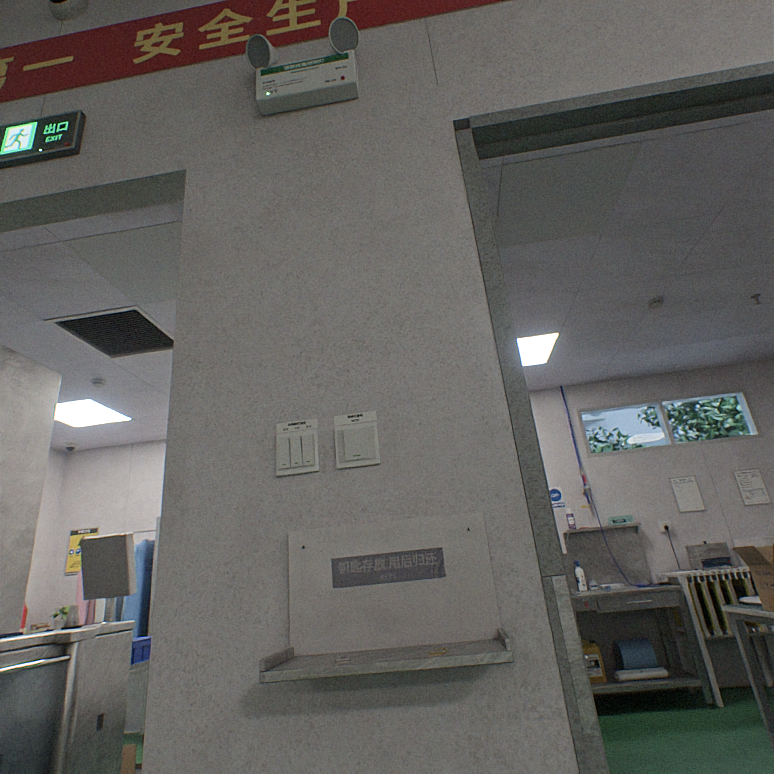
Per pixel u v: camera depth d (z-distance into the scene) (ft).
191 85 4.577
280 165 4.073
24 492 6.952
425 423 3.124
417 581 2.763
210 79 4.572
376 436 3.111
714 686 11.413
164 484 3.211
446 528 2.843
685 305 11.651
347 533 2.907
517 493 2.898
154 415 15.170
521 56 4.150
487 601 2.680
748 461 14.680
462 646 2.450
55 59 4.972
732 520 14.178
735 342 14.077
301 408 3.273
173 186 4.363
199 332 3.594
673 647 13.279
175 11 4.992
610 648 13.461
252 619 2.844
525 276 9.836
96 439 16.796
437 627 2.668
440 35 4.372
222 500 3.121
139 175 4.249
